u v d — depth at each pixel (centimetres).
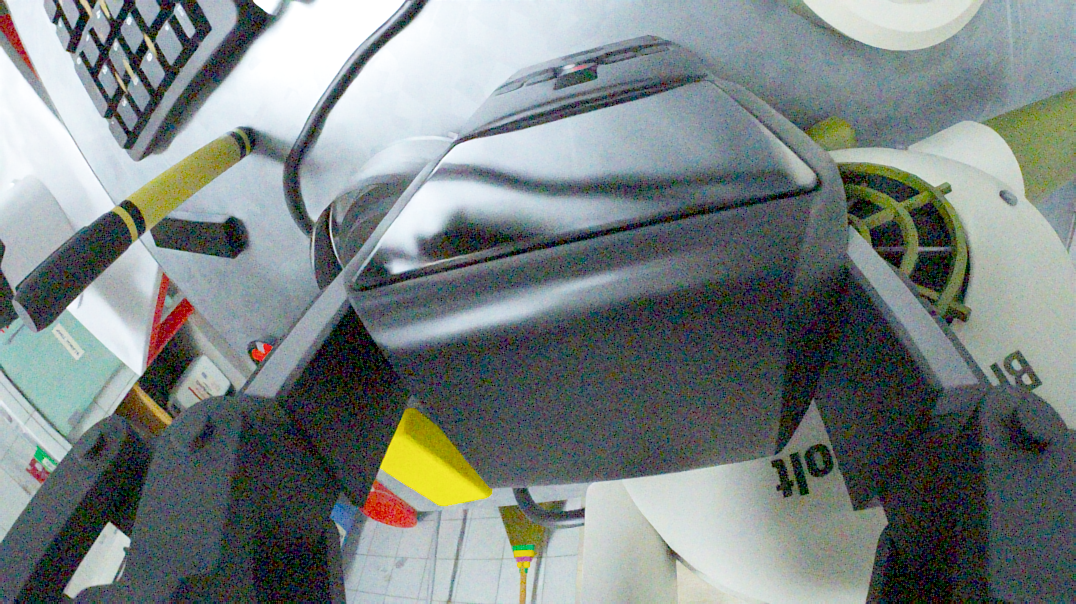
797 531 6.7
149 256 33.8
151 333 44.9
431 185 6.3
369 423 5.7
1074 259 15.7
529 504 14.4
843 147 14.5
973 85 12.8
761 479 7.5
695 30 14.1
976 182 8.1
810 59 14.0
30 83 21.6
